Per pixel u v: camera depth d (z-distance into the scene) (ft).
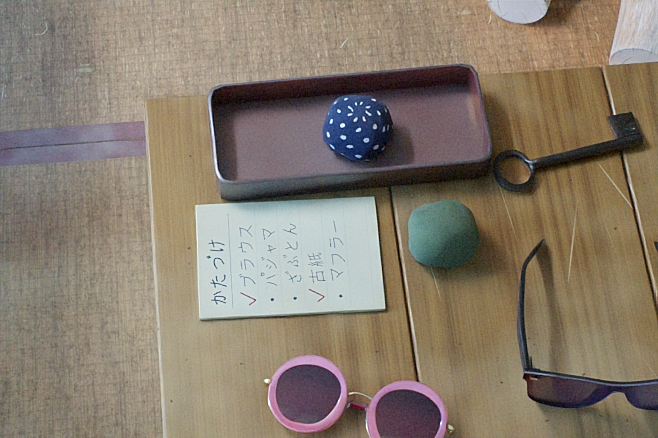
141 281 6.754
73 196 6.948
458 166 4.268
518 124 4.438
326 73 7.293
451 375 4.061
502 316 4.146
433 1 7.507
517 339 4.114
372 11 7.471
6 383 6.514
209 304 4.129
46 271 6.767
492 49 7.379
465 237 4.129
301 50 7.353
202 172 4.339
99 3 7.460
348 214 4.269
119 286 6.740
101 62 7.296
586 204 4.316
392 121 4.417
